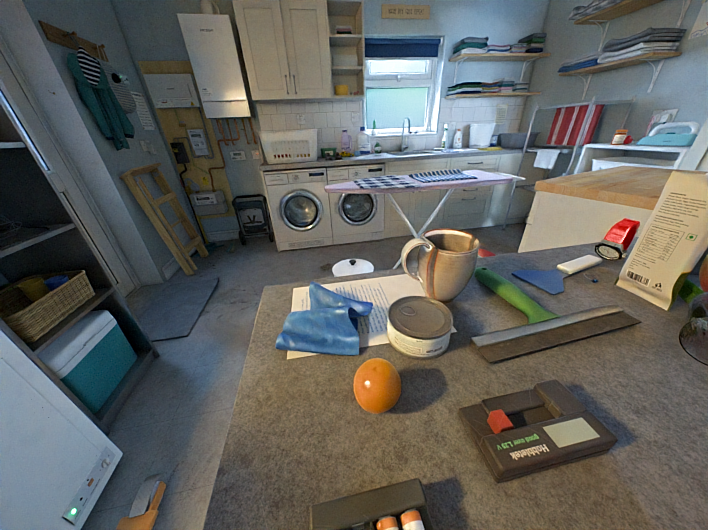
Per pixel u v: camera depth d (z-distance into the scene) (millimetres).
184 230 2758
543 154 2442
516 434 210
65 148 1703
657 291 370
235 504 196
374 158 2461
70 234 1105
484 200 2950
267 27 2084
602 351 310
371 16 2410
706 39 1659
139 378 1362
